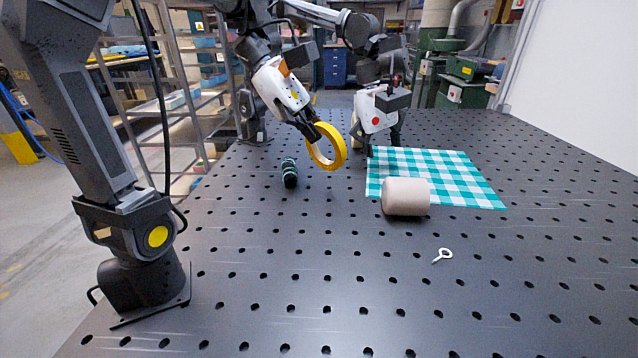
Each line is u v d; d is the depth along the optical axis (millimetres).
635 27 660
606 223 501
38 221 1849
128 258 318
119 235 291
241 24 446
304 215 545
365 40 534
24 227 1794
